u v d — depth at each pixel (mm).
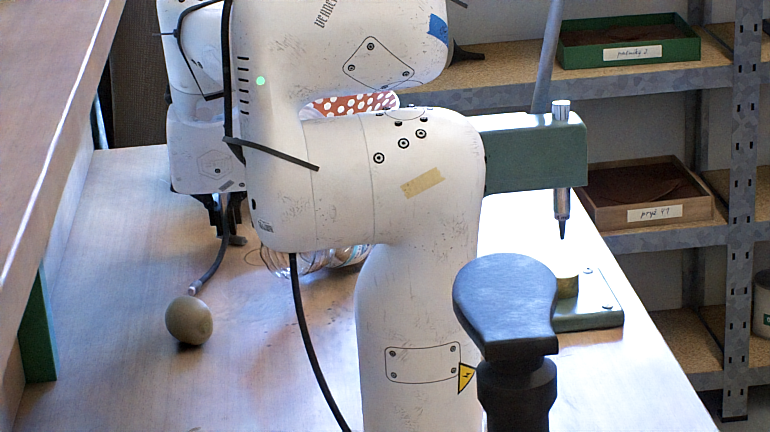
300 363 1350
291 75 992
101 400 1307
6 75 637
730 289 2809
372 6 993
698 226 2757
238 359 1366
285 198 982
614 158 3013
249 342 1397
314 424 1243
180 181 1535
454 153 999
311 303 1471
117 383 1336
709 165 3040
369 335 1055
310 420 1250
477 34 2884
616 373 1294
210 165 1523
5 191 497
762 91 2988
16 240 456
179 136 1498
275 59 984
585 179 1354
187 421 1262
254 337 1407
